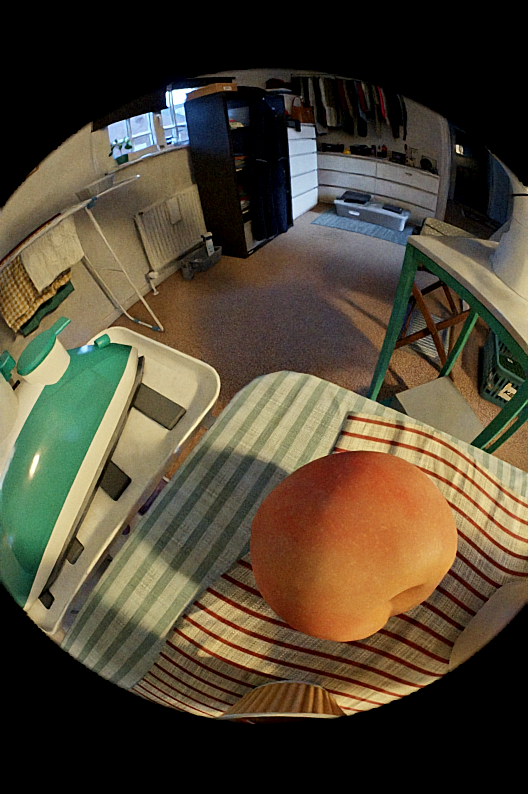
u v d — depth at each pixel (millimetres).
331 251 2031
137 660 90
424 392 837
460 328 1456
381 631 101
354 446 165
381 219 2301
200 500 154
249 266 1955
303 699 58
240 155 1423
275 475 161
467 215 3026
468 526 126
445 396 821
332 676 86
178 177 1560
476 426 745
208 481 161
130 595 119
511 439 1012
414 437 164
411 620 101
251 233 1942
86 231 1220
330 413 182
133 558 134
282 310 1613
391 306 1588
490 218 3267
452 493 140
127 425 217
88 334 1589
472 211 3303
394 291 1680
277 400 191
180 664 92
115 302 1688
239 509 150
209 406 204
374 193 2424
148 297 1853
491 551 113
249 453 170
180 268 2056
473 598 98
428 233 1171
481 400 1157
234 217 1750
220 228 1889
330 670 89
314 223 2405
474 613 90
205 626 109
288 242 2165
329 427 176
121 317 1751
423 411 798
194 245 1966
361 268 1859
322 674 88
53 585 132
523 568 95
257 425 181
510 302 328
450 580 110
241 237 1873
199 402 225
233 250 2012
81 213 1113
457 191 4472
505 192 2506
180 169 1525
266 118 1158
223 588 123
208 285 1848
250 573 127
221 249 2015
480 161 3320
